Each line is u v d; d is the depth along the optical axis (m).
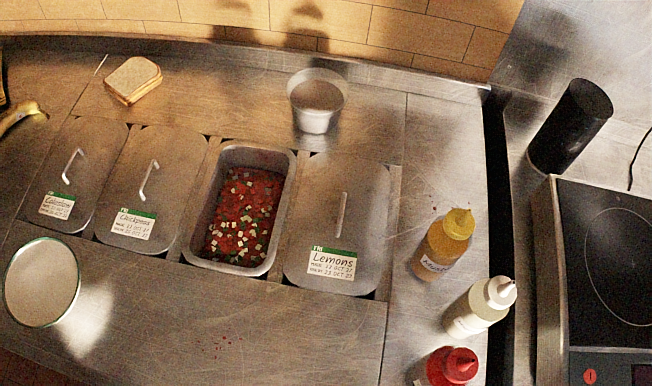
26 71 0.897
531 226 0.747
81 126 0.798
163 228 0.695
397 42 0.809
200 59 0.913
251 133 0.820
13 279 0.580
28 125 0.807
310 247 0.693
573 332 0.543
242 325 0.629
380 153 0.812
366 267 0.682
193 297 0.647
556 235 0.635
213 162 0.777
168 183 0.740
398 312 0.654
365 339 0.629
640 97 0.765
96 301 0.627
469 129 0.859
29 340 0.576
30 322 0.549
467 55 0.801
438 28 0.760
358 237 0.708
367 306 0.657
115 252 0.675
